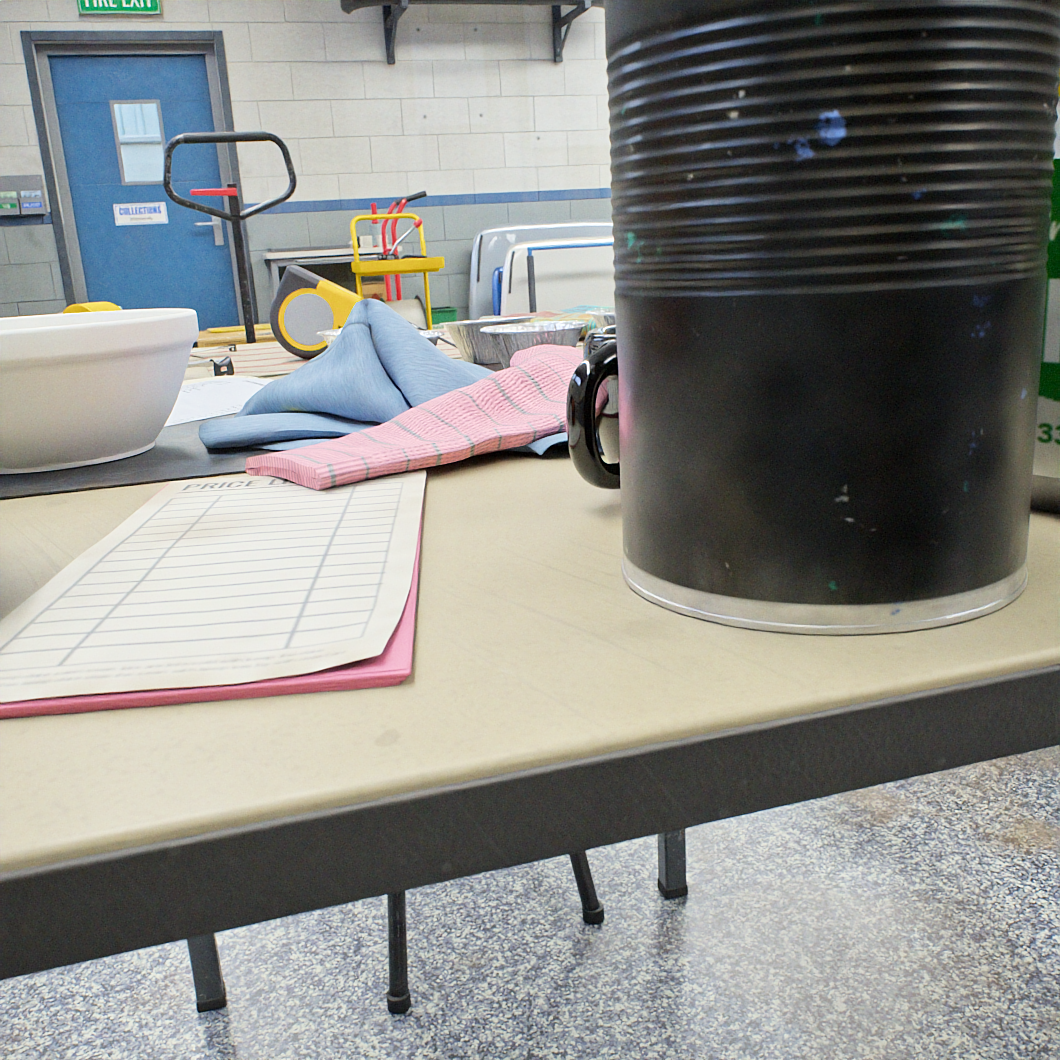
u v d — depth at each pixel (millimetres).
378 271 4891
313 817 170
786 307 209
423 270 4998
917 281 205
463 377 484
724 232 211
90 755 189
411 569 275
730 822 1513
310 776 176
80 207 6301
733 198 209
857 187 200
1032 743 212
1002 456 223
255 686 208
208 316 6658
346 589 261
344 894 175
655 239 225
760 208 206
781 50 197
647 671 211
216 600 260
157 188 6398
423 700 204
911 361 209
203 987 1183
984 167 202
